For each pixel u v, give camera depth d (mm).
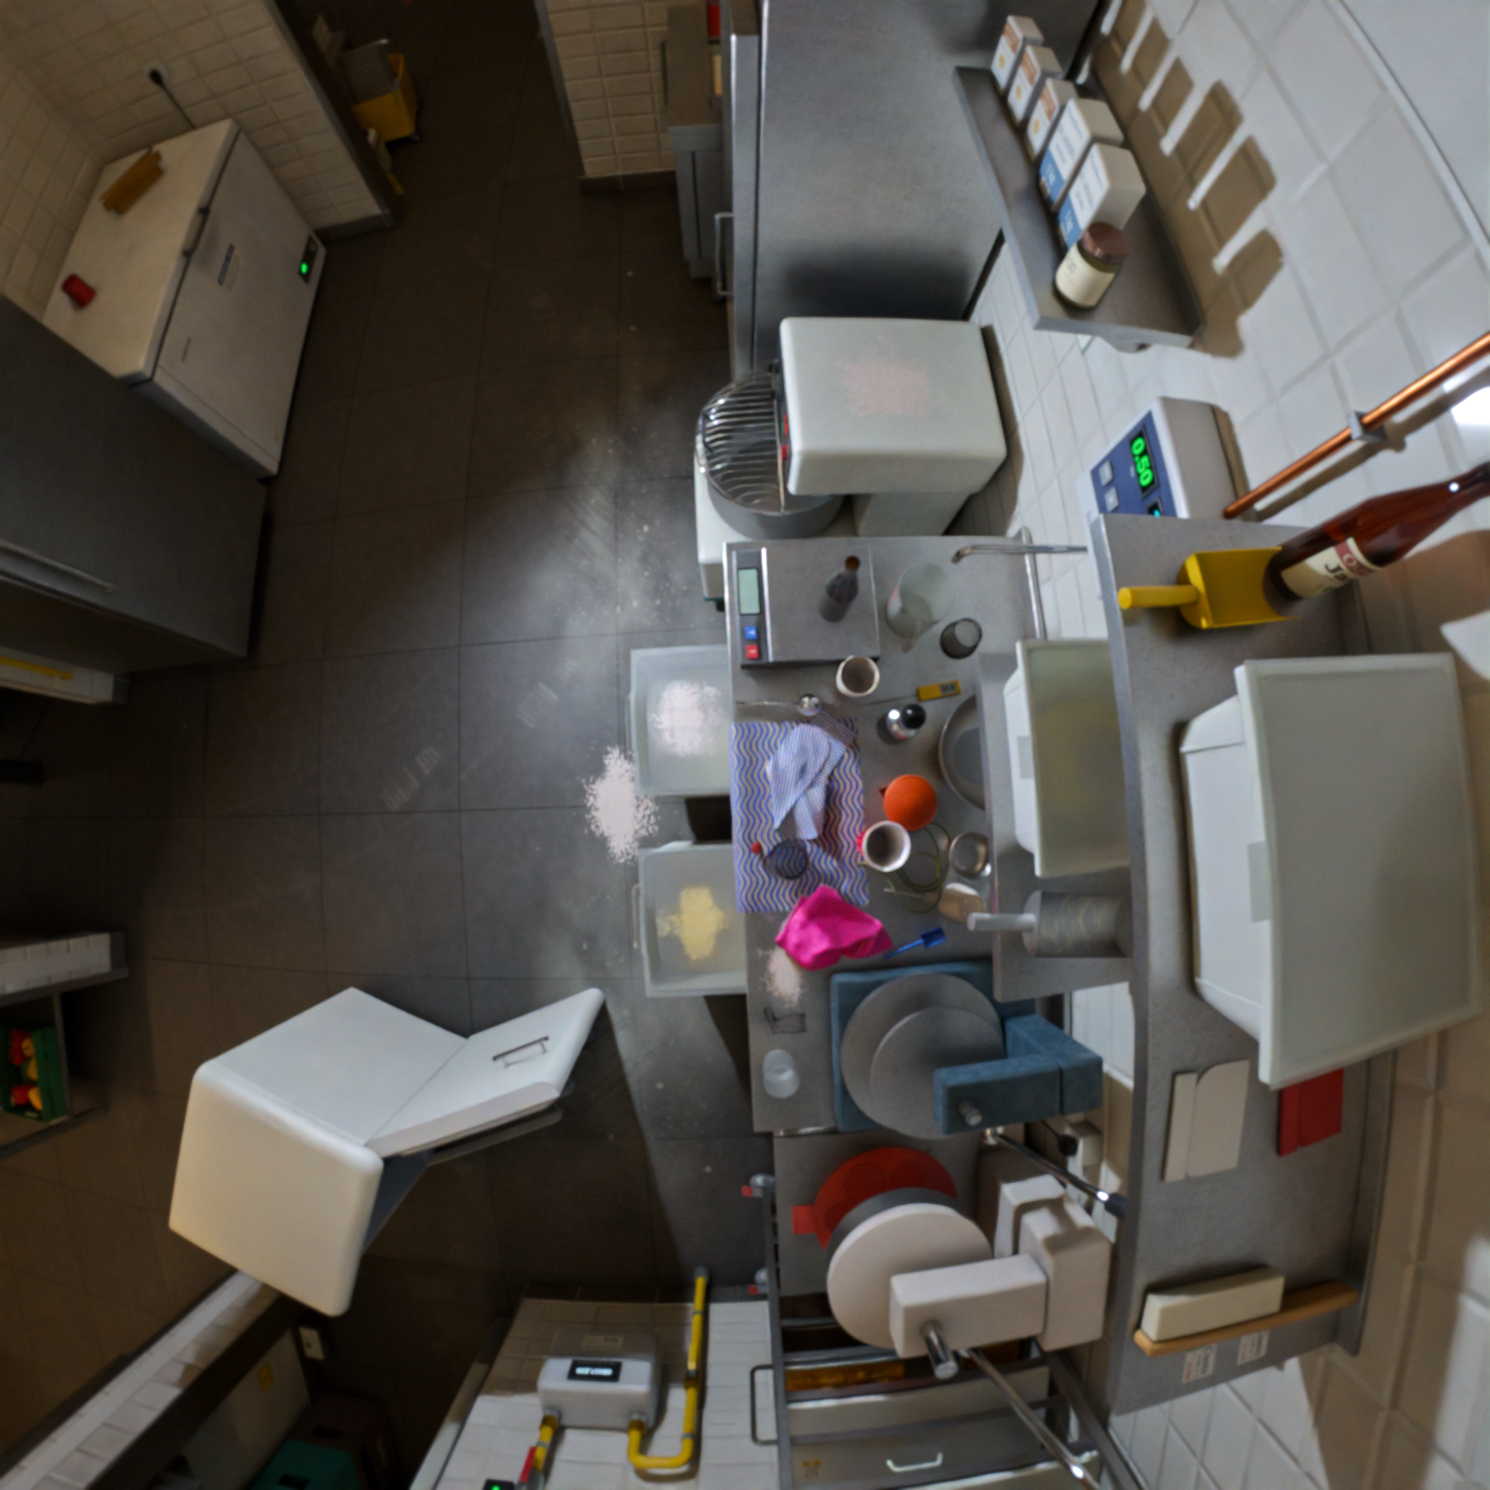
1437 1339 377
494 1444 1294
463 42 2805
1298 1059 406
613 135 2304
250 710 2321
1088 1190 776
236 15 1436
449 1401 1978
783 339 1432
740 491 1929
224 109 1770
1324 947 542
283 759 2297
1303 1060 403
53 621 1546
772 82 908
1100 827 1004
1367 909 521
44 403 1232
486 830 2267
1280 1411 539
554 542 2390
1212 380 751
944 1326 949
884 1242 1097
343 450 2450
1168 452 756
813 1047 1341
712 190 1881
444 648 2345
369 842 2261
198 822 2267
